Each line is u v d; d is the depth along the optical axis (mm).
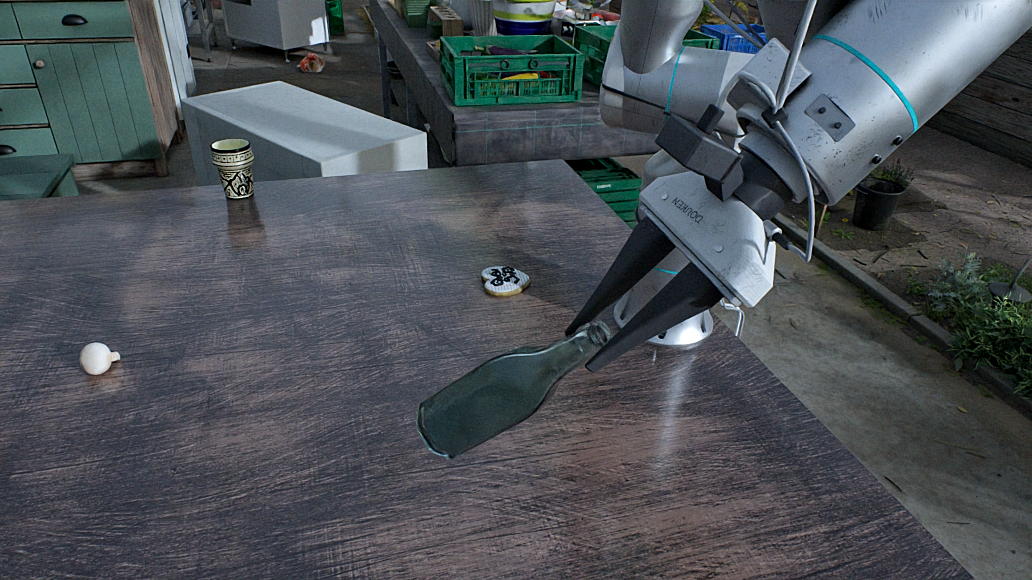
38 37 3149
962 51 447
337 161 1781
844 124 459
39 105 3284
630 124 966
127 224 1379
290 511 777
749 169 498
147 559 718
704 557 741
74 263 1240
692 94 901
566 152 2230
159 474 818
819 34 487
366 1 8617
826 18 513
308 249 1312
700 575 721
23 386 947
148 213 1425
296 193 1535
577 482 827
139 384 958
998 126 4277
